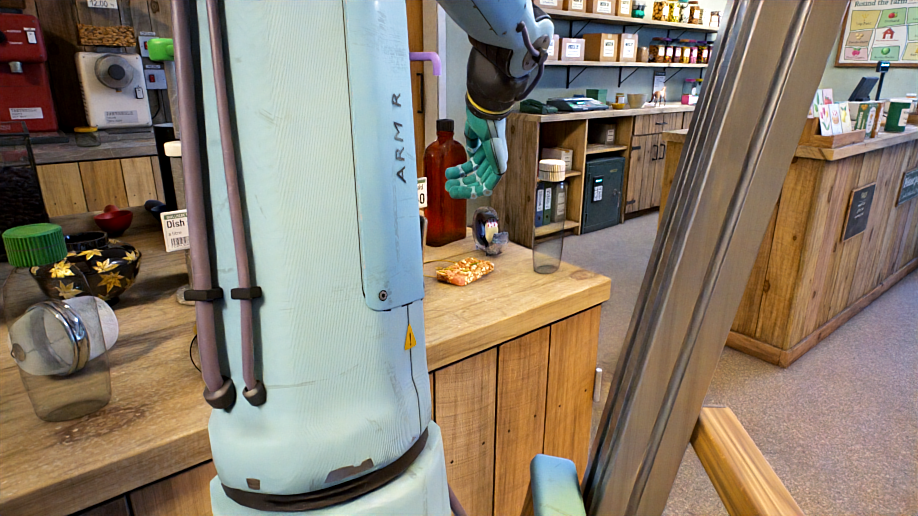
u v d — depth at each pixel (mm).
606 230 4393
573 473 431
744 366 2404
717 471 351
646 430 379
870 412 2089
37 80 2199
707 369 364
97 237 734
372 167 221
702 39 5527
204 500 517
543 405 827
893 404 2140
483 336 694
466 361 698
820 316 2571
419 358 251
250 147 209
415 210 252
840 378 2318
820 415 2068
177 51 210
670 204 362
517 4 504
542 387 814
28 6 2268
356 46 217
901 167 2848
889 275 3252
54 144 2112
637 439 381
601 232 4338
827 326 2636
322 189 213
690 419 375
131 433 481
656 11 4715
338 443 213
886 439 1936
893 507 1634
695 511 1613
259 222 210
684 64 4922
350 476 216
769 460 1827
